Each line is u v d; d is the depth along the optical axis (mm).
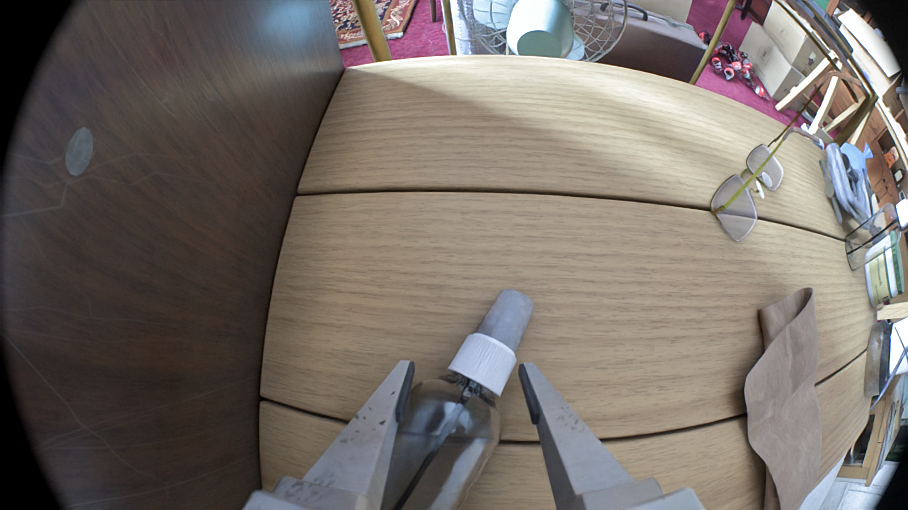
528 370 115
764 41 719
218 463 88
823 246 129
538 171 162
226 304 112
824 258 127
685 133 165
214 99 81
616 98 176
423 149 172
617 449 117
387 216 161
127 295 52
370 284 150
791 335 101
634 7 488
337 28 1130
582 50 407
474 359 111
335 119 188
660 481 108
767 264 134
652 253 143
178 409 71
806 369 93
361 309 147
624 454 116
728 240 141
